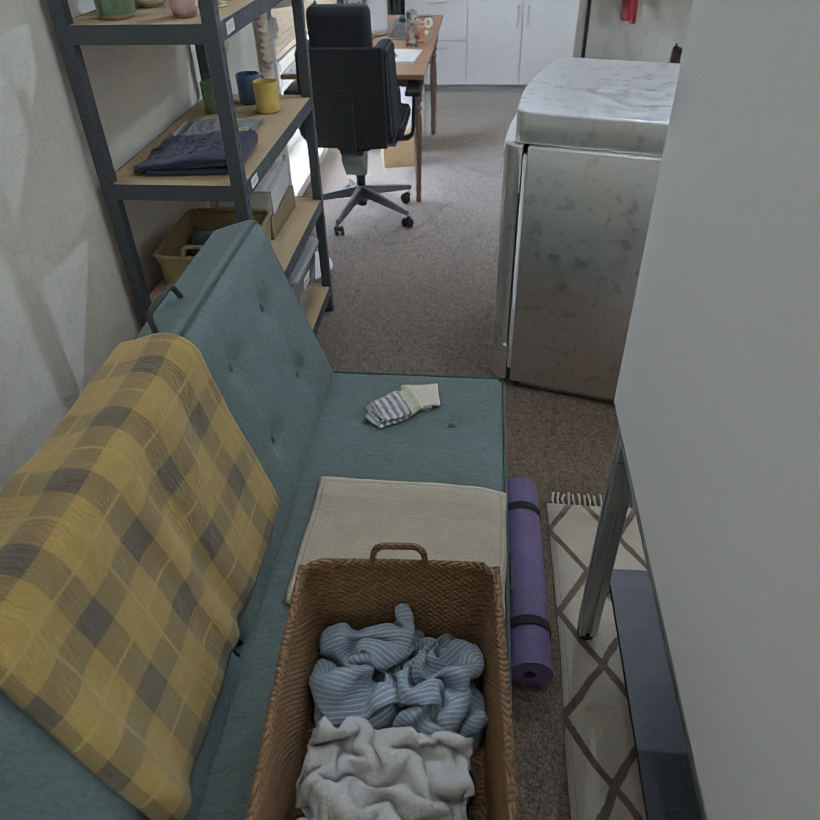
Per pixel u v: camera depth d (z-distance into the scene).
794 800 0.575
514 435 2.389
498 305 2.423
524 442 2.360
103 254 1.960
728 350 0.766
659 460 1.023
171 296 1.468
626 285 2.207
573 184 2.077
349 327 2.956
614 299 2.249
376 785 0.992
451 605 1.229
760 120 0.701
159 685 1.021
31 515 0.930
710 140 0.851
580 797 1.465
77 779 0.862
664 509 0.988
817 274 0.573
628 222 2.088
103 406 1.120
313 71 3.136
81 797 0.863
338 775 0.998
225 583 1.247
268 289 1.677
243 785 1.091
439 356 2.773
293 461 1.616
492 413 1.808
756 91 0.714
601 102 2.074
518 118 2.051
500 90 5.837
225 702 1.183
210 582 1.215
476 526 1.490
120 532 1.008
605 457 2.294
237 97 2.539
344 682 1.109
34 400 1.677
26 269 1.626
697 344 0.872
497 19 5.474
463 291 3.180
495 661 1.081
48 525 0.909
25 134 1.601
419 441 1.728
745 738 0.679
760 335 0.682
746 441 0.707
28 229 1.627
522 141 2.071
